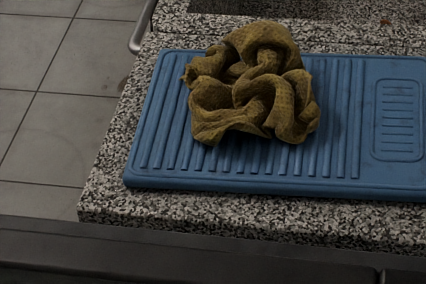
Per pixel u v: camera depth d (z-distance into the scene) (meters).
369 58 1.044
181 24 1.142
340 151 0.941
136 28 1.297
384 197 0.906
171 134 0.981
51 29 2.497
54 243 0.747
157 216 0.923
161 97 1.019
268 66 0.979
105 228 0.789
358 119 0.971
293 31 1.115
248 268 0.715
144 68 1.087
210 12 1.299
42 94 2.308
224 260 0.722
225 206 0.924
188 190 0.943
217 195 0.935
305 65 1.044
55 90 2.315
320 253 0.753
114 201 0.940
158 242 0.774
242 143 0.960
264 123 0.949
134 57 2.385
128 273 0.720
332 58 1.049
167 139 0.975
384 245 0.885
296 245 0.760
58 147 2.168
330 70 1.035
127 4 2.552
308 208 0.914
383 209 0.906
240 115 0.943
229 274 0.712
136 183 0.943
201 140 0.950
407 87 1.004
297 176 0.924
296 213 0.911
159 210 0.927
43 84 2.335
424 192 0.897
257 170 0.931
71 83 2.330
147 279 0.716
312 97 0.953
